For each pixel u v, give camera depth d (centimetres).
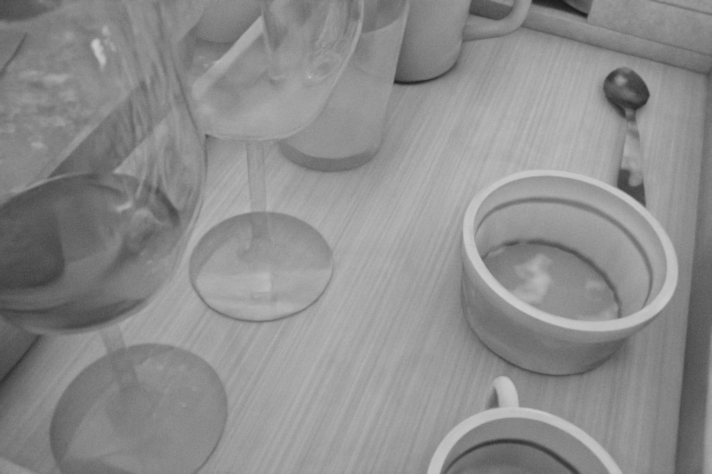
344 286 32.8
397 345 30.8
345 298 32.3
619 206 31.6
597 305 32.2
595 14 46.3
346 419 28.3
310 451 27.3
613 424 28.9
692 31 44.7
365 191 37.1
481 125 41.4
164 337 30.3
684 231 36.6
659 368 30.9
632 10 45.2
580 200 32.4
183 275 32.6
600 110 43.1
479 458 24.4
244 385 29.1
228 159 38.1
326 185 37.2
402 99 42.5
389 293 32.7
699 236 35.3
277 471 26.7
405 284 33.1
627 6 45.1
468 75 44.6
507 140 40.6
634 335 32.0
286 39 45.1
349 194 36.9
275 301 32.0
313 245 34.4
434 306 32.4
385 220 35.8
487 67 45.3
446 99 42.8
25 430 27.2
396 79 43.1
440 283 33.3
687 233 36.5
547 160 39.6
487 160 39.3
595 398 29.7
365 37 41.8
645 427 28.9
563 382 30.1
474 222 30.7
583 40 47.8
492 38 47.7
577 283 33.0
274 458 27.1
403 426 28.3
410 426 28.3
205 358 29.8
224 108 39.8
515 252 34.1
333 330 31.1
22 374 28.8
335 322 31.4
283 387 29.1
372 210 36.2
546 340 27.7
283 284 32.7
